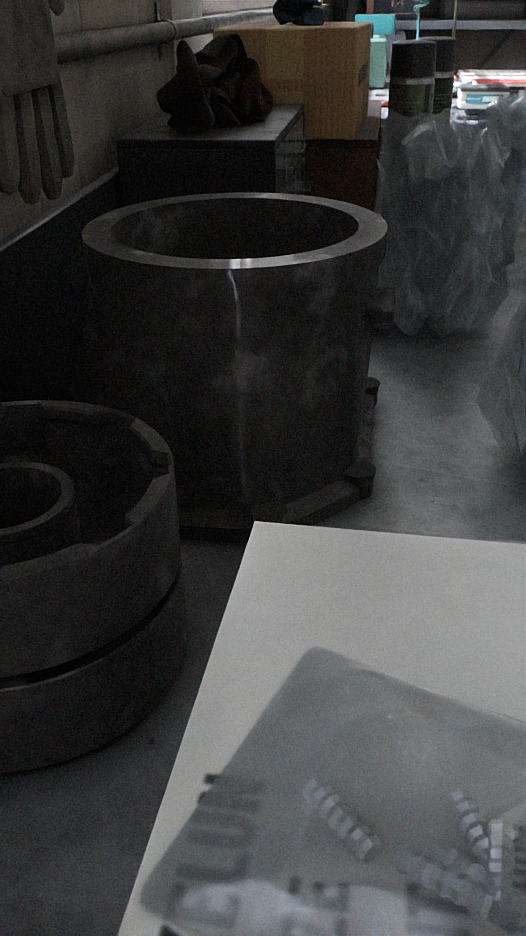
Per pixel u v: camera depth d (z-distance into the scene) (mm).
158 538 373
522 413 696
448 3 3604
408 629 300
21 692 351
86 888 331
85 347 567
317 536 352
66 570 332
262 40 1054
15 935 314
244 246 680
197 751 253
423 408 707
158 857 222
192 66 810
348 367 554
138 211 624
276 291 502
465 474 610
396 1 3604
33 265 647
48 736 367
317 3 1164
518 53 3968
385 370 778
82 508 448
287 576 328
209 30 1212
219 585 500
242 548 533
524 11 3582
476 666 283
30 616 333
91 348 560
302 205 647
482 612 307
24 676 410
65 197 760
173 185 823
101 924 318
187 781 243
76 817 360
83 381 569
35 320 658
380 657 287
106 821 358
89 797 369
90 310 563
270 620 305
